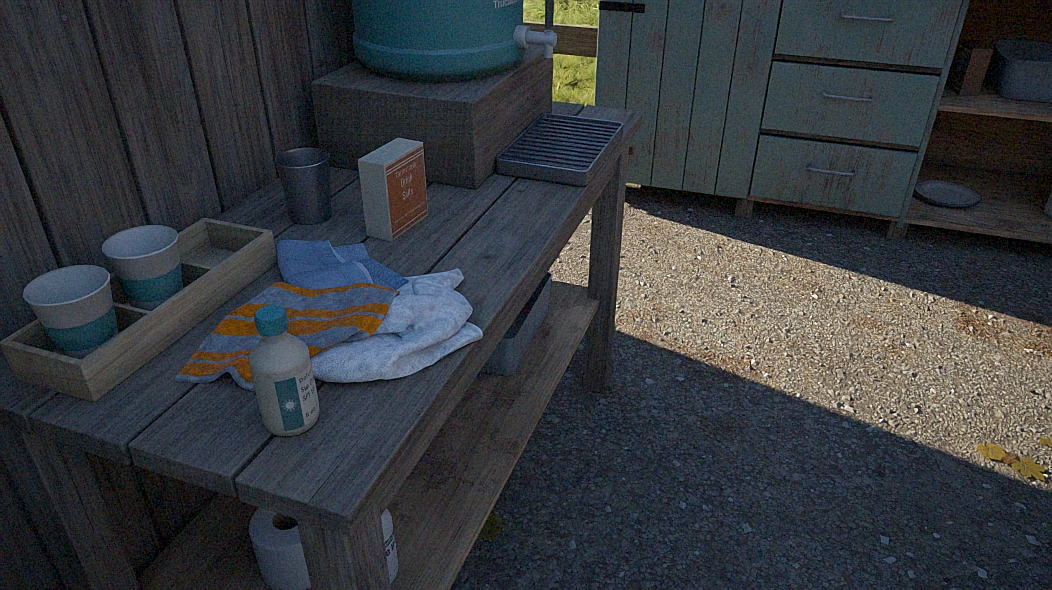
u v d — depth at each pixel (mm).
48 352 789
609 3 2544
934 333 2163
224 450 738
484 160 1270
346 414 783
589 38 3538
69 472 918
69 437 773
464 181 1260
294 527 1090
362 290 884
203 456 731
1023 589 1441
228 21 1140
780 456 1742
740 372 2008
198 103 1122
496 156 1308
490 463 1334
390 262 1053
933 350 2093
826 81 2431
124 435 756
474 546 1524
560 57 4457
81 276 842
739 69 2507
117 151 994
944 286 2382
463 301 922
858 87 2407
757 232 2694
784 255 2544
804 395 1928
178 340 895
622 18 2557
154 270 874
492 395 1492
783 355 2072
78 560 960
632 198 2935
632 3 2518
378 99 1239
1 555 944
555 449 1760
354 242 1104
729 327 2187
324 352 829
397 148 1094
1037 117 2302
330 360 819
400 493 1274
